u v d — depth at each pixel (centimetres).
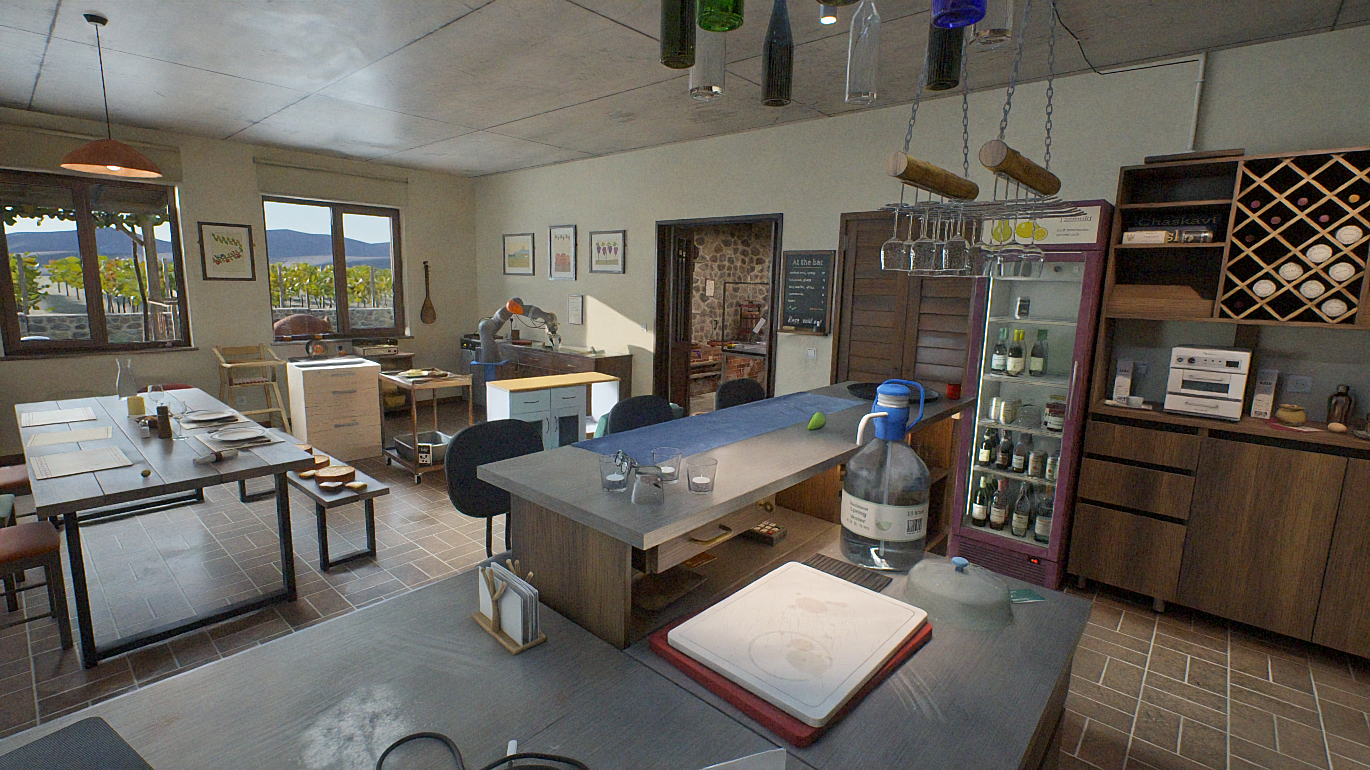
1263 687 254.0
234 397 604.6
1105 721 231.7
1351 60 274.5
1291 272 265.9
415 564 343.1
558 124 481.6
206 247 572.8
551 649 115.1
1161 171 297.5
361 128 511.3
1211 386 304.0
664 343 585.8
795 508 187.8
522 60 340.7
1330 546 263.1
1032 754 111.8
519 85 385.5
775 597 129.0
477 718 96.7
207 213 571.0
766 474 142.5
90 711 96.1
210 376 588.1
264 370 602.7
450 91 401.7
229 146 577.1
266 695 100.7
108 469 259.4
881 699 103.5
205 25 302.6
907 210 190.7
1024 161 167.7
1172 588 300.2
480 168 689.0
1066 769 208.0
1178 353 293.7
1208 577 290.6
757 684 101.0
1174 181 317.4
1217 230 290.9
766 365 510.1
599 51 324.3
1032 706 102.7
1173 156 287.8
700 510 119.2
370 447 538.4
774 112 432.4
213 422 336.8
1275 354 300.6
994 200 160.9
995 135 372.4
